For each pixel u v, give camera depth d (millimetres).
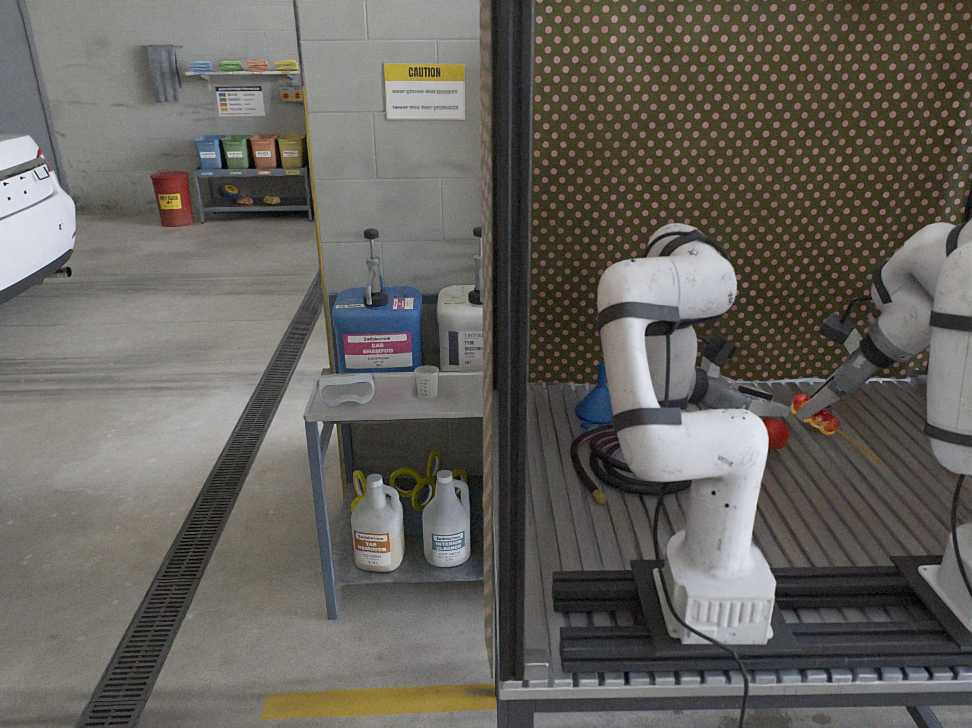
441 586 2485
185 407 3665
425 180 2437
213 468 3158
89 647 2251
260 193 7444
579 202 1580
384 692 2092
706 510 927
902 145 1540
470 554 2419
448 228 2503
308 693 2091
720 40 1459
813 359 1743
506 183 705
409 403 2139
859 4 1441
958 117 1523
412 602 2417
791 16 1443
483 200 789
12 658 2214
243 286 5361
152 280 5502
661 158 1547
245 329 4601
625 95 1496
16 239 4282
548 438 1515
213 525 2799
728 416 895
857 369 1177
